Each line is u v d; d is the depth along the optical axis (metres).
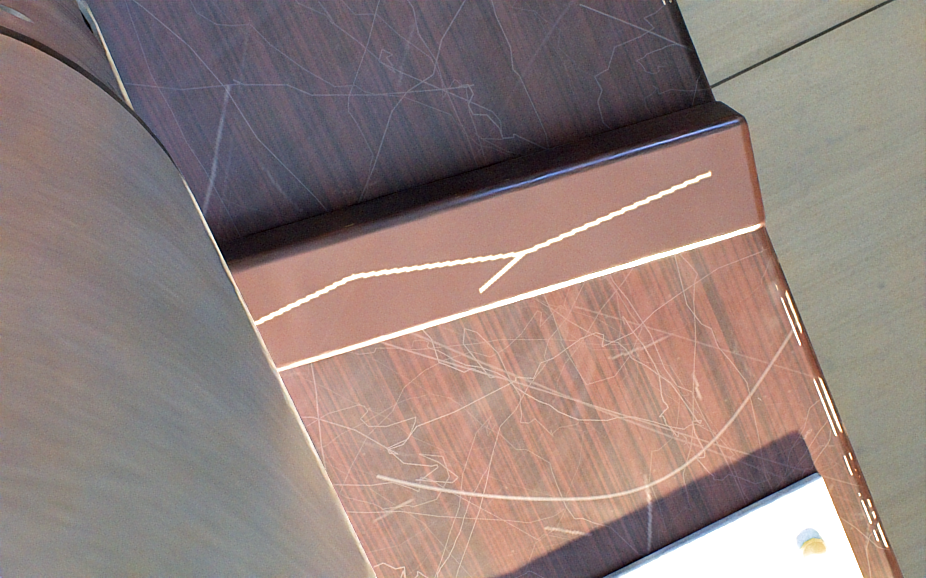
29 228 0.089
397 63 0.421
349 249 0.413
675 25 0.431
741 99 1.240
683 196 0.424
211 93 0.415
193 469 0.067
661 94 0.436
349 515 0.456
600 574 0.475
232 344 0.096
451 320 0.424
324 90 0.420
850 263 1.295
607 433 0.462
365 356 0.443
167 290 0.094
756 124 1.248
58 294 0.080
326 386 0.444
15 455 0.058
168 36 0.409
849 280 1.300
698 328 0.458
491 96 0.428
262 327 0.415
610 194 0.420
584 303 0.450
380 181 0.430
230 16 0.411
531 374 0.453
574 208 0.420
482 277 0.421
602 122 0.436
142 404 0.071
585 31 0.428
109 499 0.058
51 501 0.056
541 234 0.420
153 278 0.094
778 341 0.463
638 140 0.421
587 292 0.449
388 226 0.413
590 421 0.460
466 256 0.419
